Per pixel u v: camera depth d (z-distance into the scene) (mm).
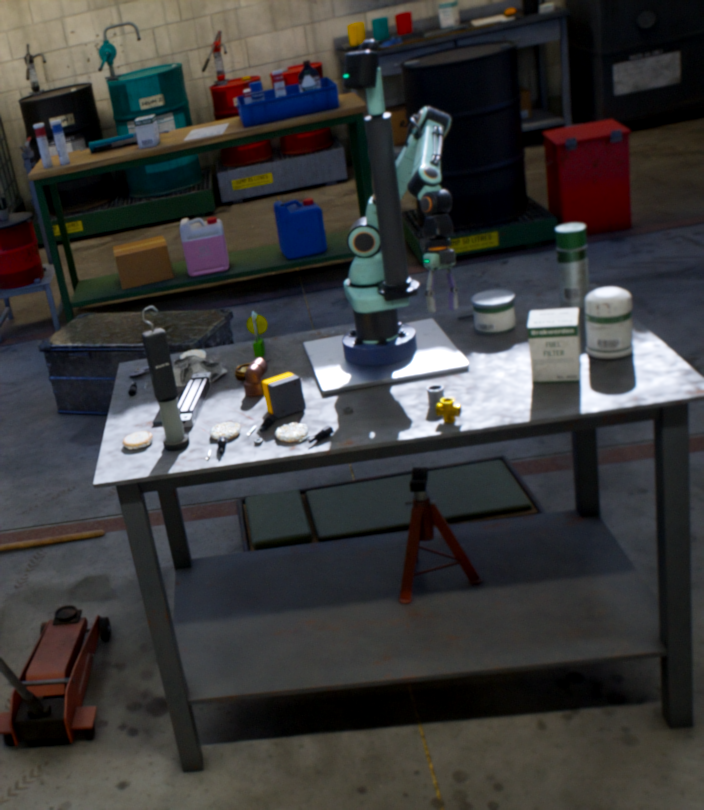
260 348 2719
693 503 3152
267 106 5503
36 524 3966
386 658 2491
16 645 3262
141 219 7921
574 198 5507
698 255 4961
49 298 6004
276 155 8212
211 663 2621
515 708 2544
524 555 2742
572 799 2262
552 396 2167
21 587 3572
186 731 2545
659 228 5420
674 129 7154
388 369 2441
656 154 6691
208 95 8287
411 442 2143
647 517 3139
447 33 7423
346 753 2533
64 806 2581
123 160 5636
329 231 6747
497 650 2430
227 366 2722
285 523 3342
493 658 2408
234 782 2528
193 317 4678
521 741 2444
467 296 5143
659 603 2306
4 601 3514
